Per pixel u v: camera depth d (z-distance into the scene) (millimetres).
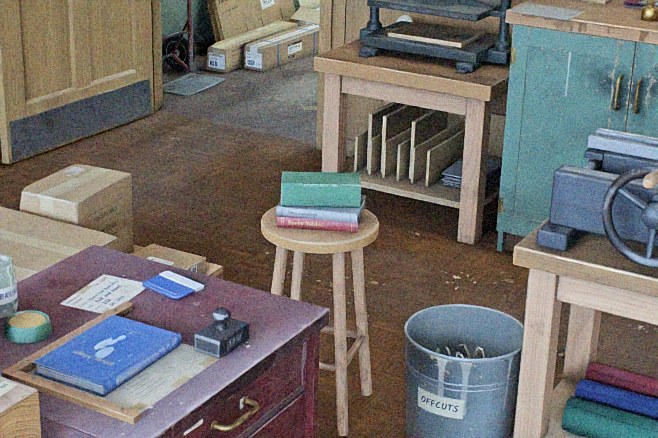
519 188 4463
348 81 4724
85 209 3843
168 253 4007
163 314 2281
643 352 3888
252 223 4795
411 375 3169
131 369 2048
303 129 5919
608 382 3101
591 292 2772
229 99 6352
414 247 4619
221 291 2379
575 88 4242
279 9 7620
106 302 2319
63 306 2300
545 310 2826
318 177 3258
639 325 4064
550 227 2784
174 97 6358
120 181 3997
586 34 4159
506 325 3285
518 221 4499
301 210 3218
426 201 5069
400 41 4683
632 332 4016
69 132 5588
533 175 4420
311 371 2350
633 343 3944
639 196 2673
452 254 4568
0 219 3743
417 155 4776
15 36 5188
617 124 4200
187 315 2280
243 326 2169
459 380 3072
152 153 5532
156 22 5987
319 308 2322
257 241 4631
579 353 3198
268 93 6474
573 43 4190
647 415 2961
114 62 5755
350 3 5345
